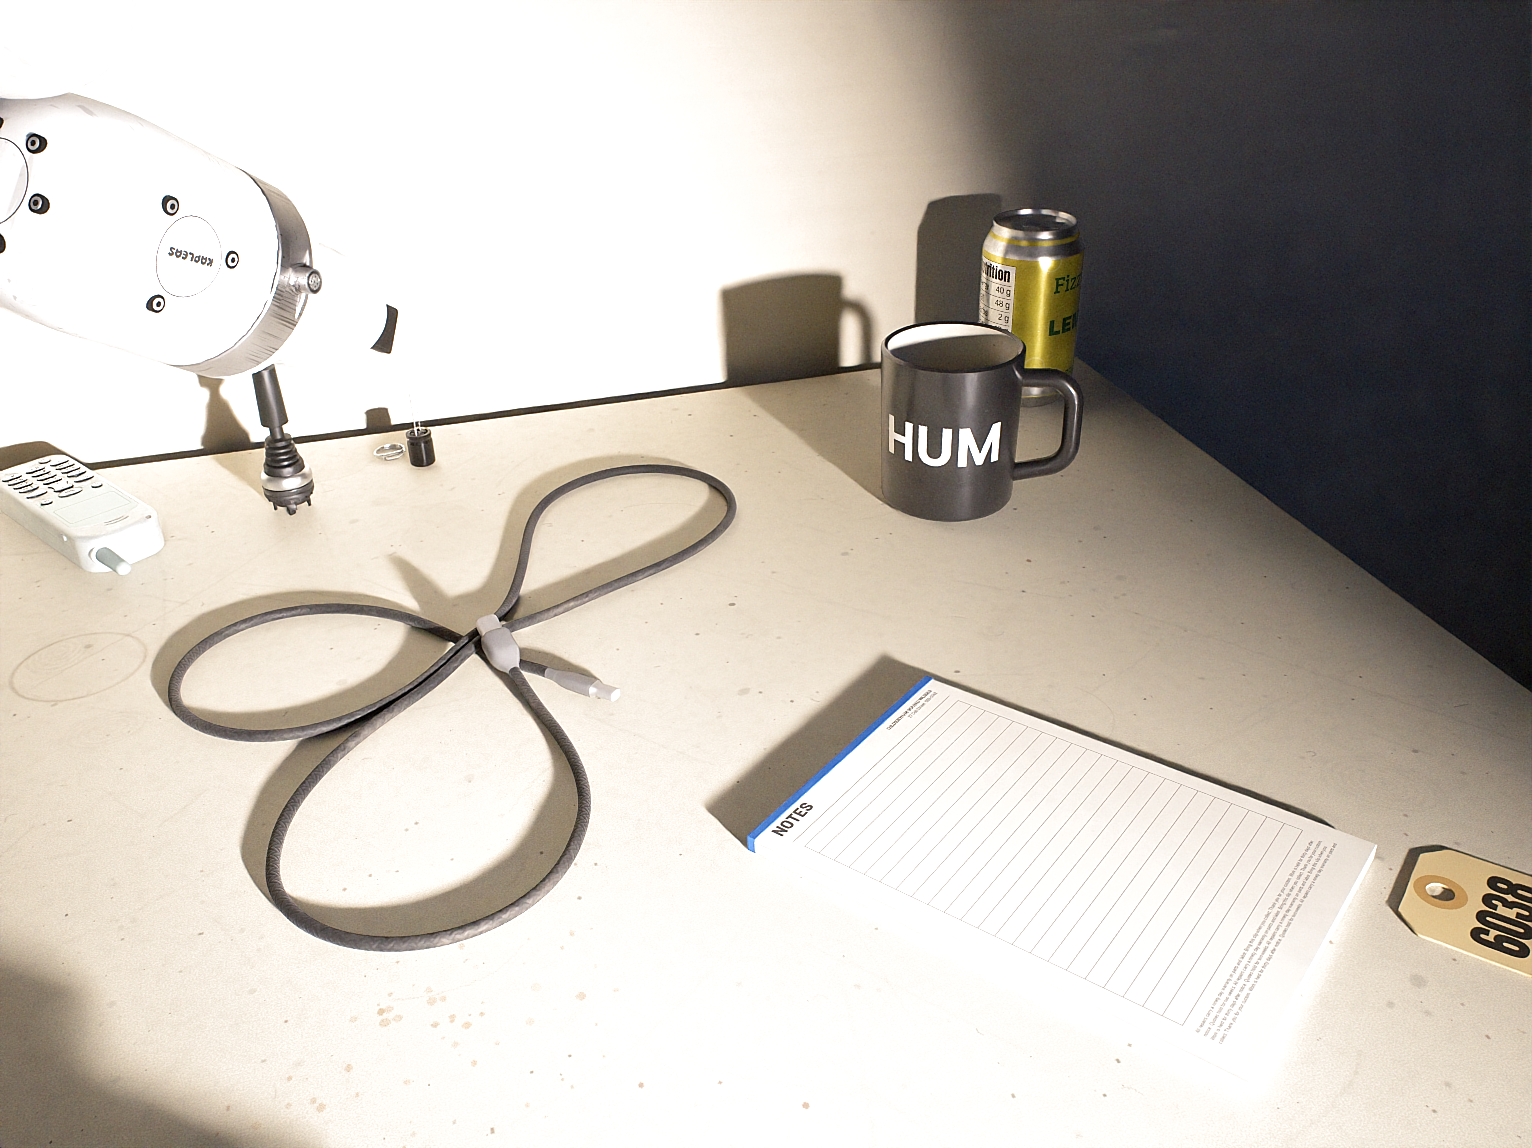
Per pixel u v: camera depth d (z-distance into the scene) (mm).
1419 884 542
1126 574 755
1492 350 1200
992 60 960
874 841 561
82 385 899
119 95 828
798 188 965
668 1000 501
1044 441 905
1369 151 1075
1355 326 1150
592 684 661
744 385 1025
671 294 977
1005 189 1008
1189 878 539
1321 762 610
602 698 666
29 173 428
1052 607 727
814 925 532
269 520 836
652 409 967
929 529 805
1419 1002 493
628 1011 497
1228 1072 462
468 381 967
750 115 933
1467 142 1095
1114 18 970
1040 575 756
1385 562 1285
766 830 569
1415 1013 489
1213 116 1025
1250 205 1069
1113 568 761
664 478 872
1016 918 522
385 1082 473
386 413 962
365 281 558
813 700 660
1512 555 1324
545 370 978
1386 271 1132
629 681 678
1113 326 1087
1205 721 638
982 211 1011
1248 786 597
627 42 890
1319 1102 457
